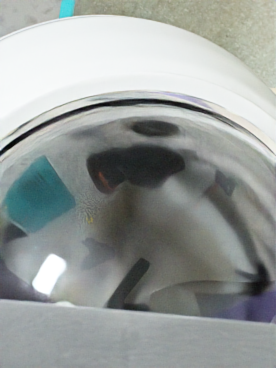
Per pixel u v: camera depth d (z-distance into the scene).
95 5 1.186
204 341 0.076
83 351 0.071
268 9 1.217
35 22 0.915
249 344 0.076
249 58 1.214
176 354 0.072
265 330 0.080
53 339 0.073
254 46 1.214
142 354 0.071
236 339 0.077
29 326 0.076
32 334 0.074
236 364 0.071
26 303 0.082
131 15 1.192
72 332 0.075
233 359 0.072
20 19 0.913
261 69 1.216
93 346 0.072
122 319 0.080
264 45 1.216
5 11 0.911
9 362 0.067
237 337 0.078
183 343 0.075
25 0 0.913
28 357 0.069
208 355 0.073
